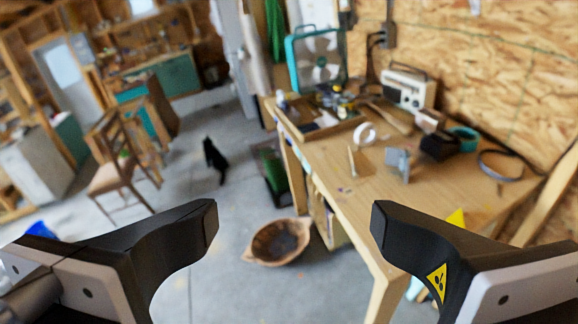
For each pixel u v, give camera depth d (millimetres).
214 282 1391
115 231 77
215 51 5111
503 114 601
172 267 89
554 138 462
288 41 1037
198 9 4545
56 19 3631
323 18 1749
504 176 536
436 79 825
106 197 2340
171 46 4622
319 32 1023
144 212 2043
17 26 3260
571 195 438
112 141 1655
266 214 1789
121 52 4462
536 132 510
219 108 3789
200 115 3706
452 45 701
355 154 739
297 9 2088
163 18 4274
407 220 88
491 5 515
